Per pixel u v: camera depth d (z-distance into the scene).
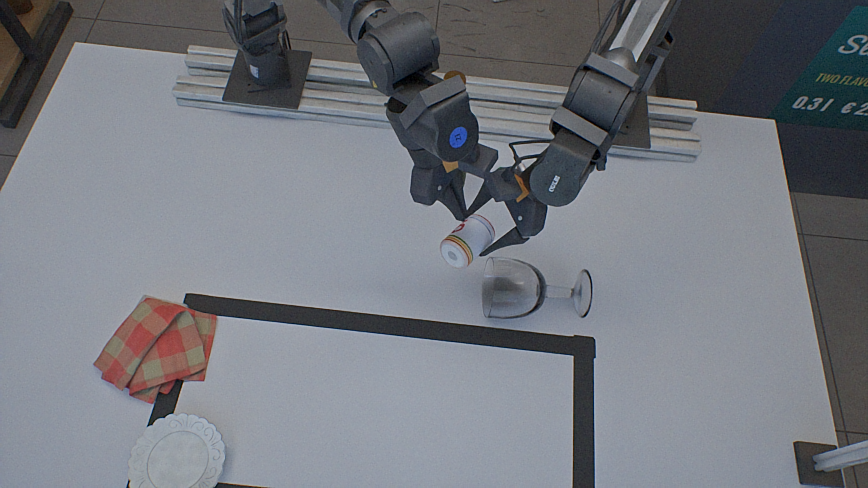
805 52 1.521
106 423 0.909
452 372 0.968
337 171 1.130
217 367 0.954
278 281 1.025
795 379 0.988
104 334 0.970
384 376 0.960
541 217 0.825
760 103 1.687
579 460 0.915
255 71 1.116
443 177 0.783
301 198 1.100
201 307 0.997
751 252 1.092
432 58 0.678
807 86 1.617
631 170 1.161
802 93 1.641
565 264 1.064
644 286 1.052
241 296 1.010
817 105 1.674
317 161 1.138
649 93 2.197
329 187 1.113
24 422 0.904
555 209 1.114
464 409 0.942
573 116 0.725
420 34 0.655
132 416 0.915
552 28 2.322
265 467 0.891
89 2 2.274
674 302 1.041
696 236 1.102
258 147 1.146
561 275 1.054
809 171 1.926
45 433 0.898
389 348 0.981
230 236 1.059
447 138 0.665
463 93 0.653
